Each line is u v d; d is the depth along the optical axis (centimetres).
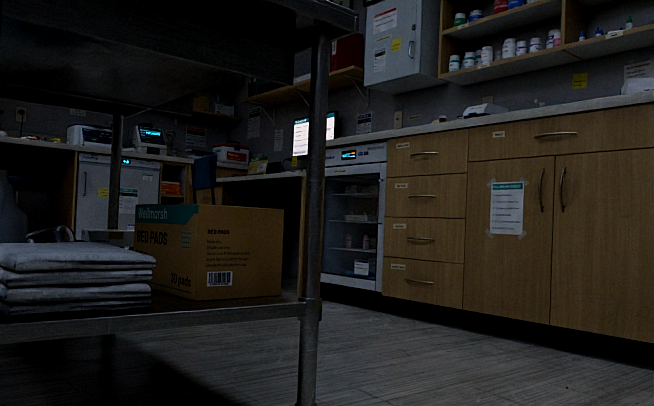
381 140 278.1
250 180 365.4
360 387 144.6
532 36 279.3
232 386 140.7
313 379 117.6
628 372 173.0
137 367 154.8
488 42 299.9
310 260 117.5
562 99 266.2
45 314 87.1
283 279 418.4
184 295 114.4
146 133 443.3
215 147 468.4
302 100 434.7
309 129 119.1
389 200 269.9
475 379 157.2
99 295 91.7
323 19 113.3
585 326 192.2
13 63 114.1
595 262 190.5
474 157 231.8
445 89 322.8
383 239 273.6
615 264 185.3
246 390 137.8
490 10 299.8
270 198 428.0
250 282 119.9
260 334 207.9
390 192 269.6
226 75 116.4
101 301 92.5
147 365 157.3
